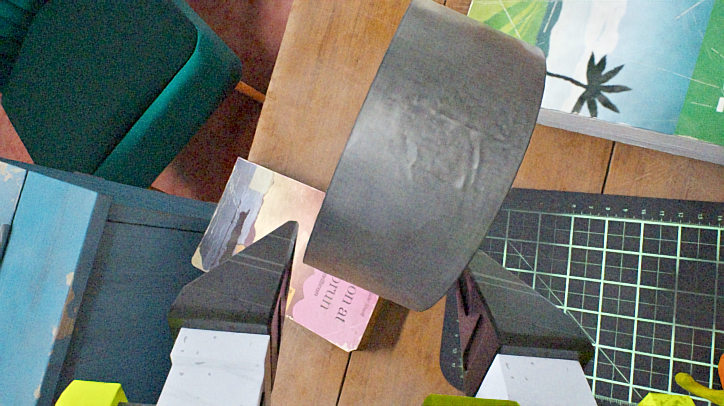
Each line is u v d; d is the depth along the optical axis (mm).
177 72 946
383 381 402
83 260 371
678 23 326
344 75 461
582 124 355
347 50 464
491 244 385
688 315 330
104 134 959
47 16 1066
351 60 460
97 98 964
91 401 110
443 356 386
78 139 985
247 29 1451
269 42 1414
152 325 470
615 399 338
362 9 464
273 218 432
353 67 458
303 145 465
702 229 334
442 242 131
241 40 1453
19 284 387
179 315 110
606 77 336
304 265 413
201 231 507
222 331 113
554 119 365
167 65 943
